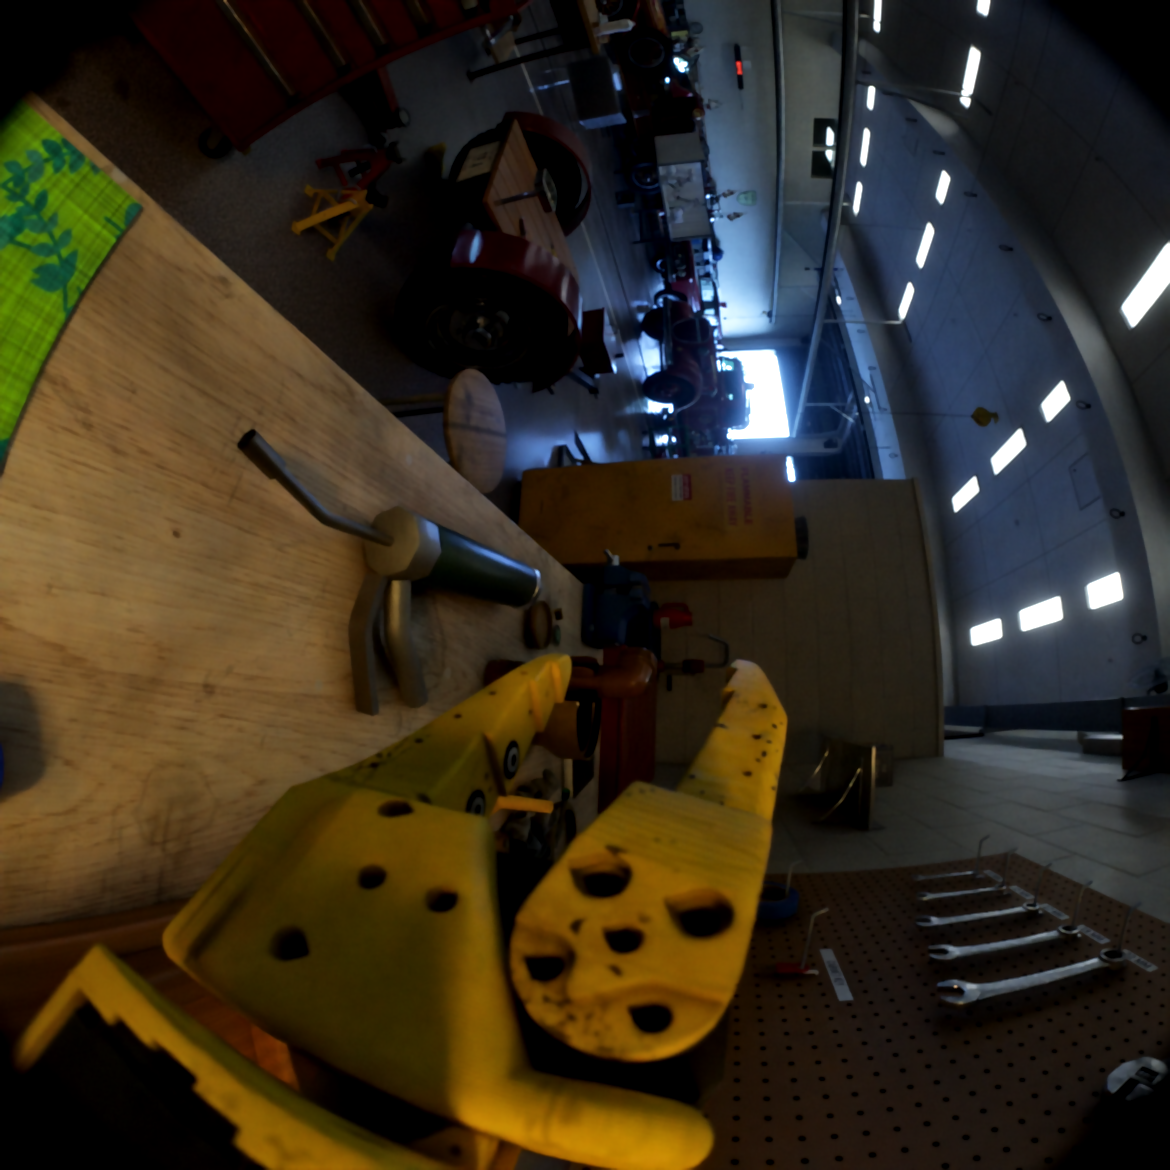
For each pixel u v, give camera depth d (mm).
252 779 255
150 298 172
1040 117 2605
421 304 1550
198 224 802
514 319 1727
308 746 309
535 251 1468
